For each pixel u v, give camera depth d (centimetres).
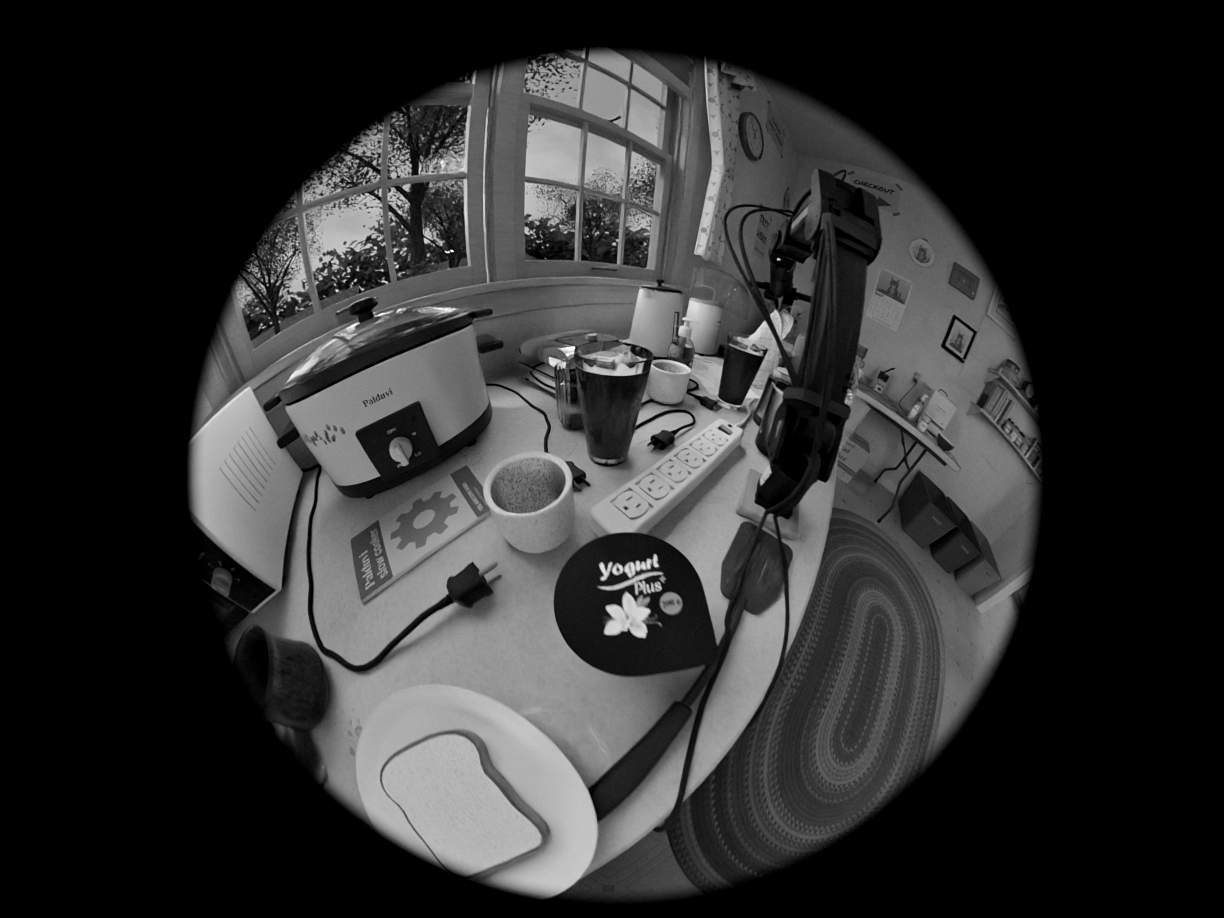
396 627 15.1
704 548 24.8
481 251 38.0
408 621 15.9
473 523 24.6
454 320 22.7
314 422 14.3
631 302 72.3
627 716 13.3
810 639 71.7
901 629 62.6
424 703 10.5
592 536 25.2
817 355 18.3
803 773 31.3
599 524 23.2
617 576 16.3
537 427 39.0
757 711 12.9
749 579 21.6
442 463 31.5
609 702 14.1
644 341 59.6
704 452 32.0
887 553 99.4
